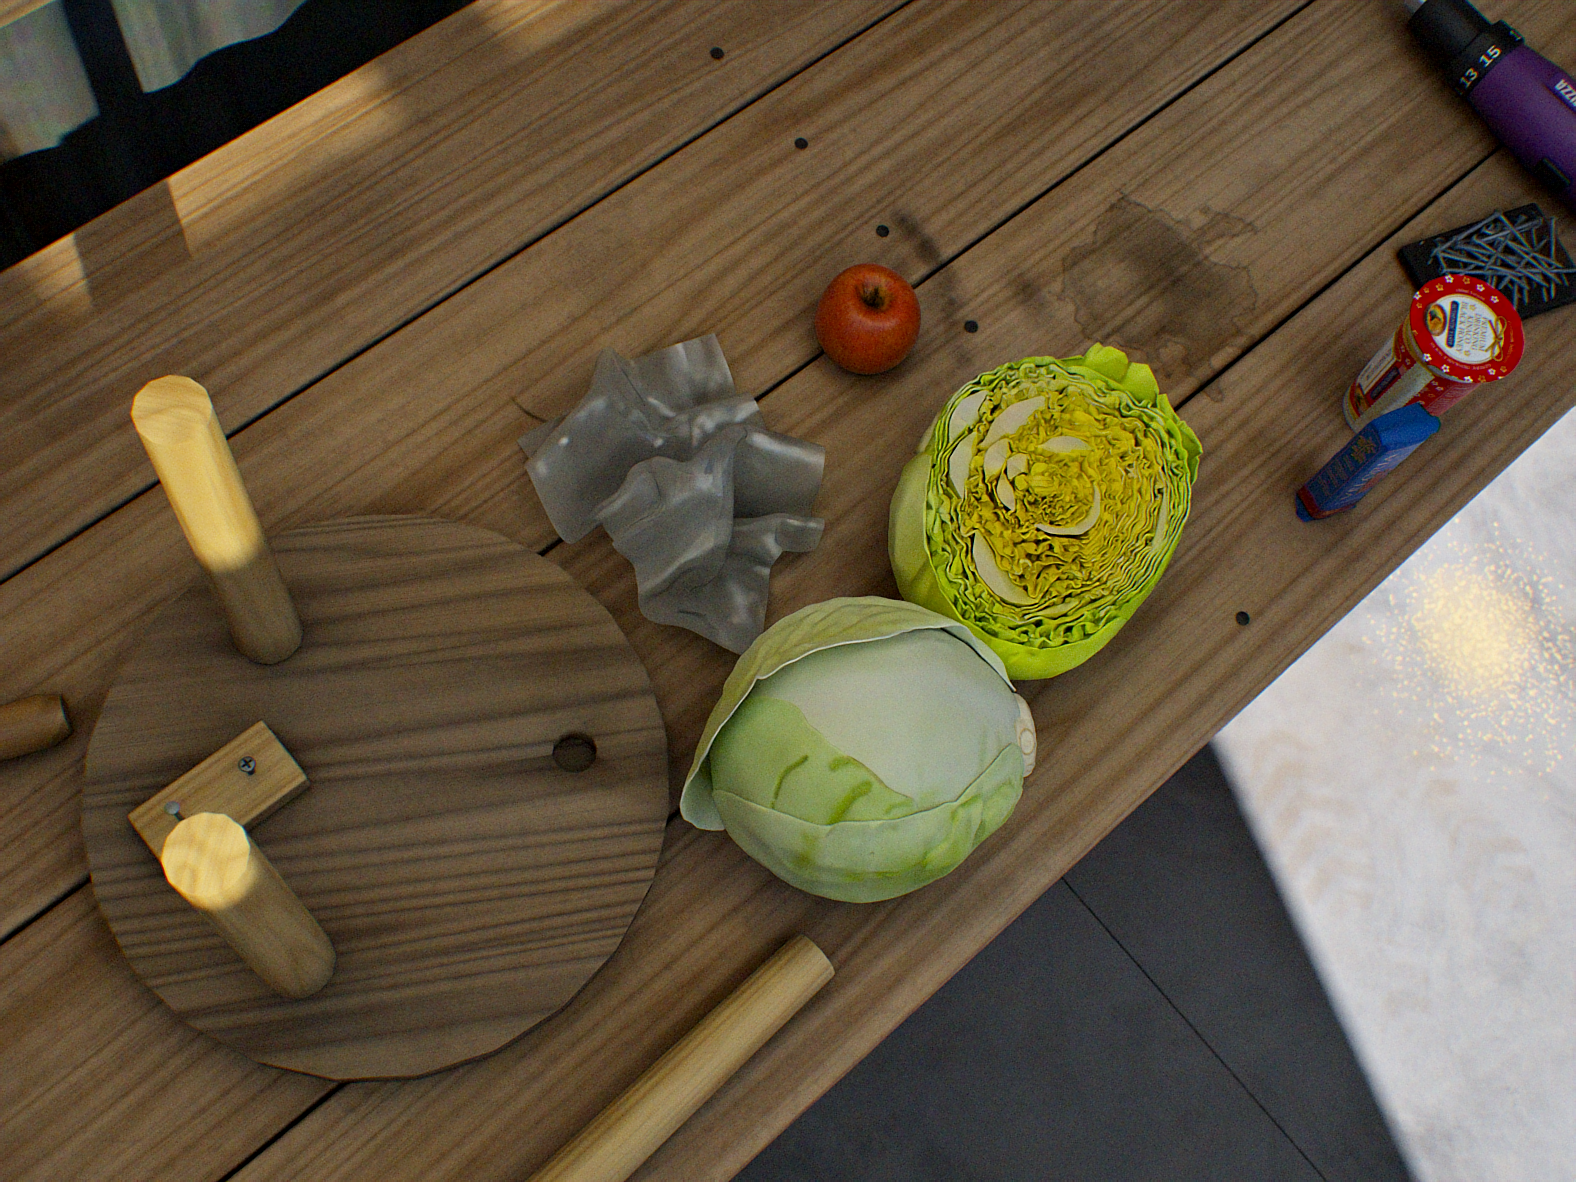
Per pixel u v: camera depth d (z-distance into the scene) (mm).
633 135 1078
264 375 984
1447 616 2039
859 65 1122
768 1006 868
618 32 1104
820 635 827
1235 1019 1828
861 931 919
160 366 977
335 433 977
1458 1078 1840
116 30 1070
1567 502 2120
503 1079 866
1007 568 908
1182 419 1062
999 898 937
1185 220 1116
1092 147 1126
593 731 906
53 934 860
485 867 873
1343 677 1990
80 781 888
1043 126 1126
